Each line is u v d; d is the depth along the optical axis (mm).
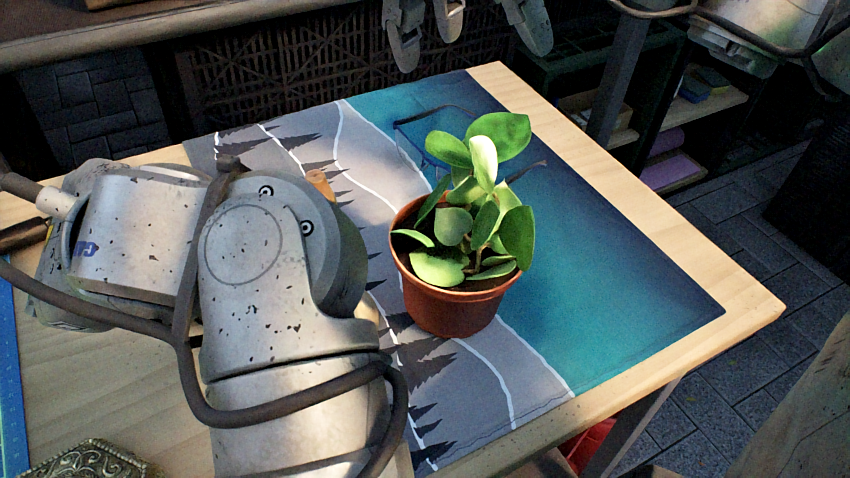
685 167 1839
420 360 461
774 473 223
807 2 317
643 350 476
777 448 233
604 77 1092
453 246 440
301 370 170
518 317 494
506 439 420
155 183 193
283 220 182
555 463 928
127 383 437
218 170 195
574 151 656
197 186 196
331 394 164
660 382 464
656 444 1259
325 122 671
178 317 184
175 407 426
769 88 2008
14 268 185
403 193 594
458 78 747
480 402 439
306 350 171
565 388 449
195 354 457
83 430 411
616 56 1049
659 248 557
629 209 594
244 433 167
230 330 174
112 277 187
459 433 421
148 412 422
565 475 915
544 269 532
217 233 183
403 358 461
